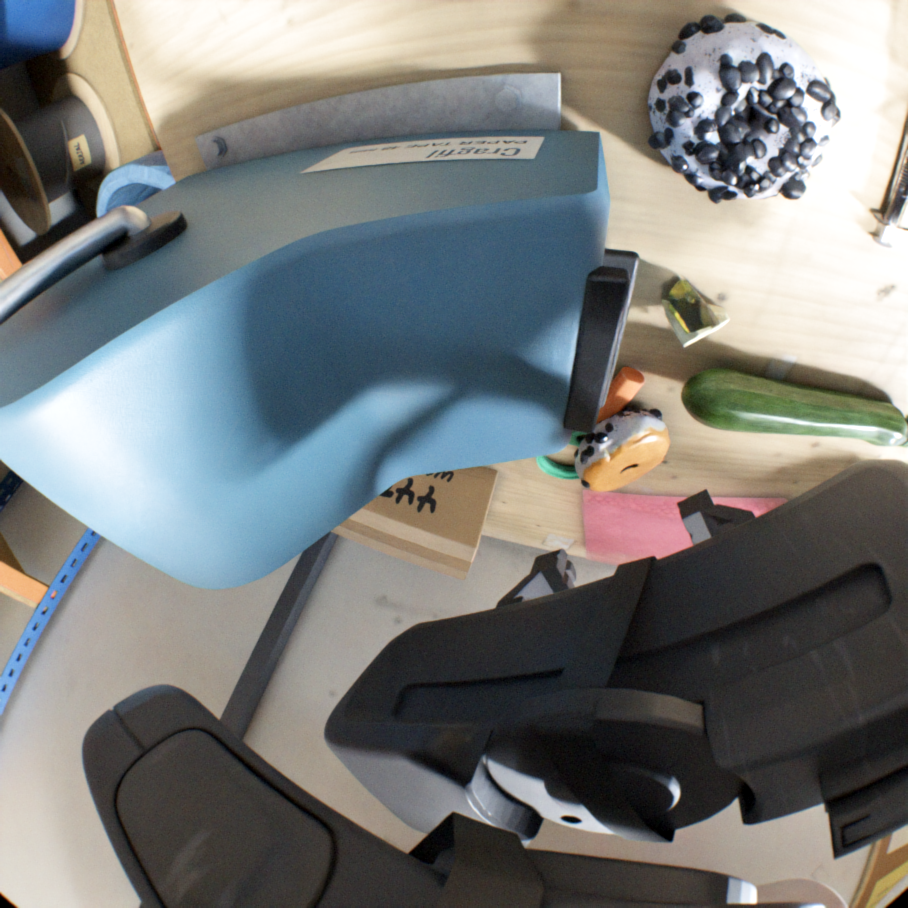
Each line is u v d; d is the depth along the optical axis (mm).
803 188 112
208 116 203
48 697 326
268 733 361
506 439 150
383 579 523
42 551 528
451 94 159
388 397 126
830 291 158
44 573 493
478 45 144
